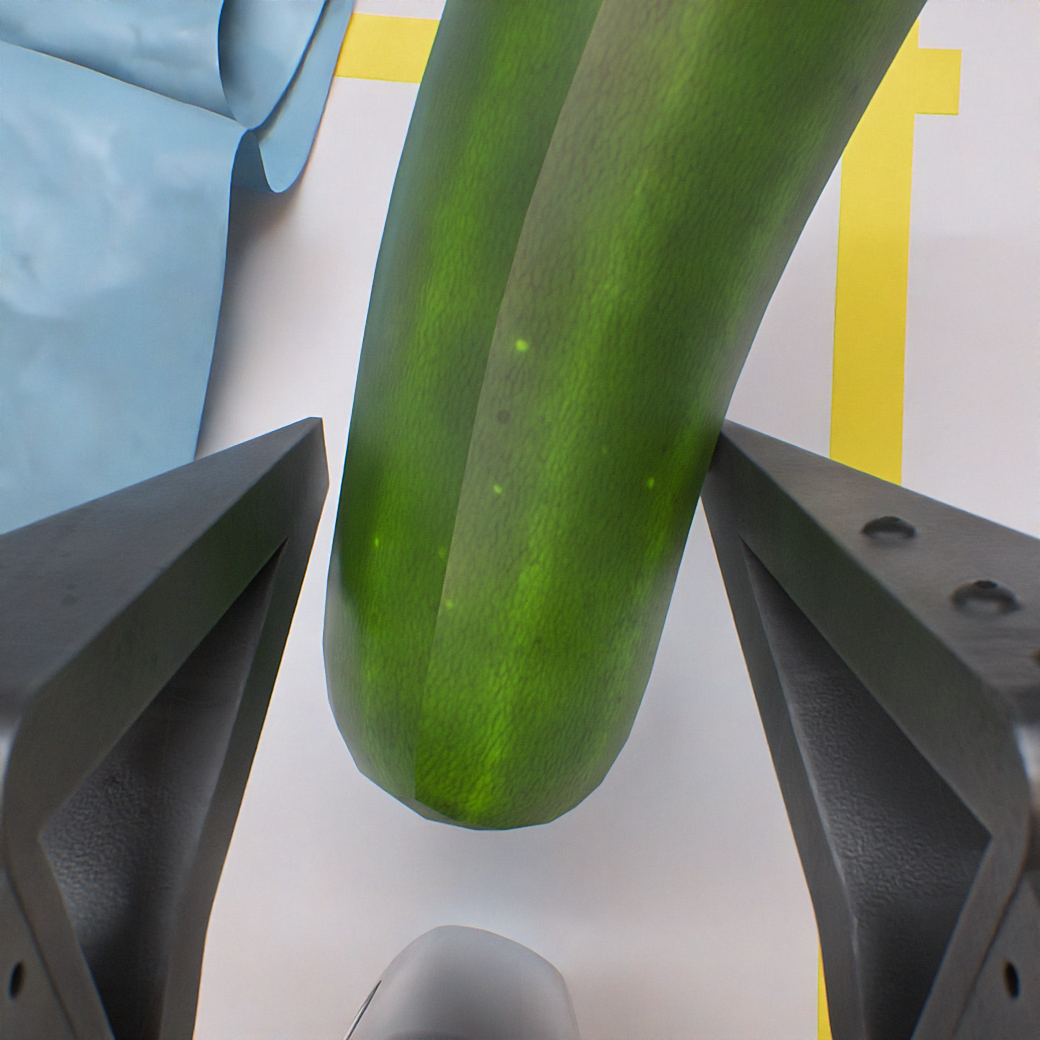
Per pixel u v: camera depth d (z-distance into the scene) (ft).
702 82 0.370
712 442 0.440
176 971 0.349
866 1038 0.340
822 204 0.842
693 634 0.793
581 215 0.380
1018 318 0.828
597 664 0.425
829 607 0.340
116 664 0.286
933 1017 0.292
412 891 0.767
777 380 0.821
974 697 0.256
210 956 0.760
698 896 0.766
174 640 0.324
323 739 0.782
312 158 0.847
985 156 0.847
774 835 0.772
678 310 0.396
